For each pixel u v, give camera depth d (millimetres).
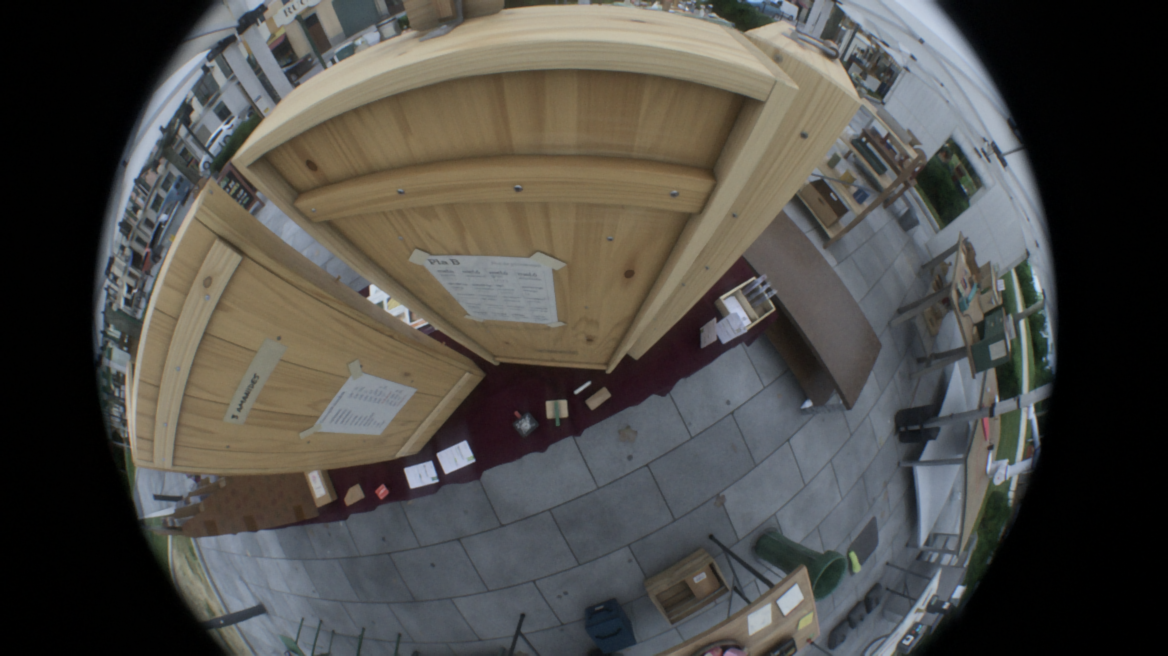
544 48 76
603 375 847
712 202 152
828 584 609
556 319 441
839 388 1079
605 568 1211
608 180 153
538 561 1230
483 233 232
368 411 435
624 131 130
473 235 235
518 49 76
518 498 1358
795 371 1391
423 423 664
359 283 1804
